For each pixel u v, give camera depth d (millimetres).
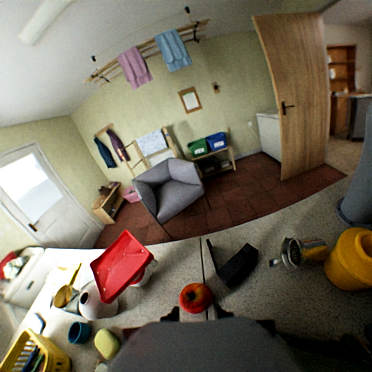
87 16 432
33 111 1035
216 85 1808
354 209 158
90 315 164
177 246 381
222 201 1706
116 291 172
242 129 2221
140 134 2306
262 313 146
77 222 1702
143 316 208
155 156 2432
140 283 256
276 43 680
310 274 156
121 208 2635
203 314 187
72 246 1439
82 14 397
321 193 288
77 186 1928
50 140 1516
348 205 176
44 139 1401
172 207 1357
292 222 278
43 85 803
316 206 269
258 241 288
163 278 296
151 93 1925
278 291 167
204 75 1759
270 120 1645
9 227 697
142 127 2238
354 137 1212
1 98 497
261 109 1994
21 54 362
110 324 192
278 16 524
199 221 1566
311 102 928
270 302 157
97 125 2176
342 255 103
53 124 1592
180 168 1512
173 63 933
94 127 2192
